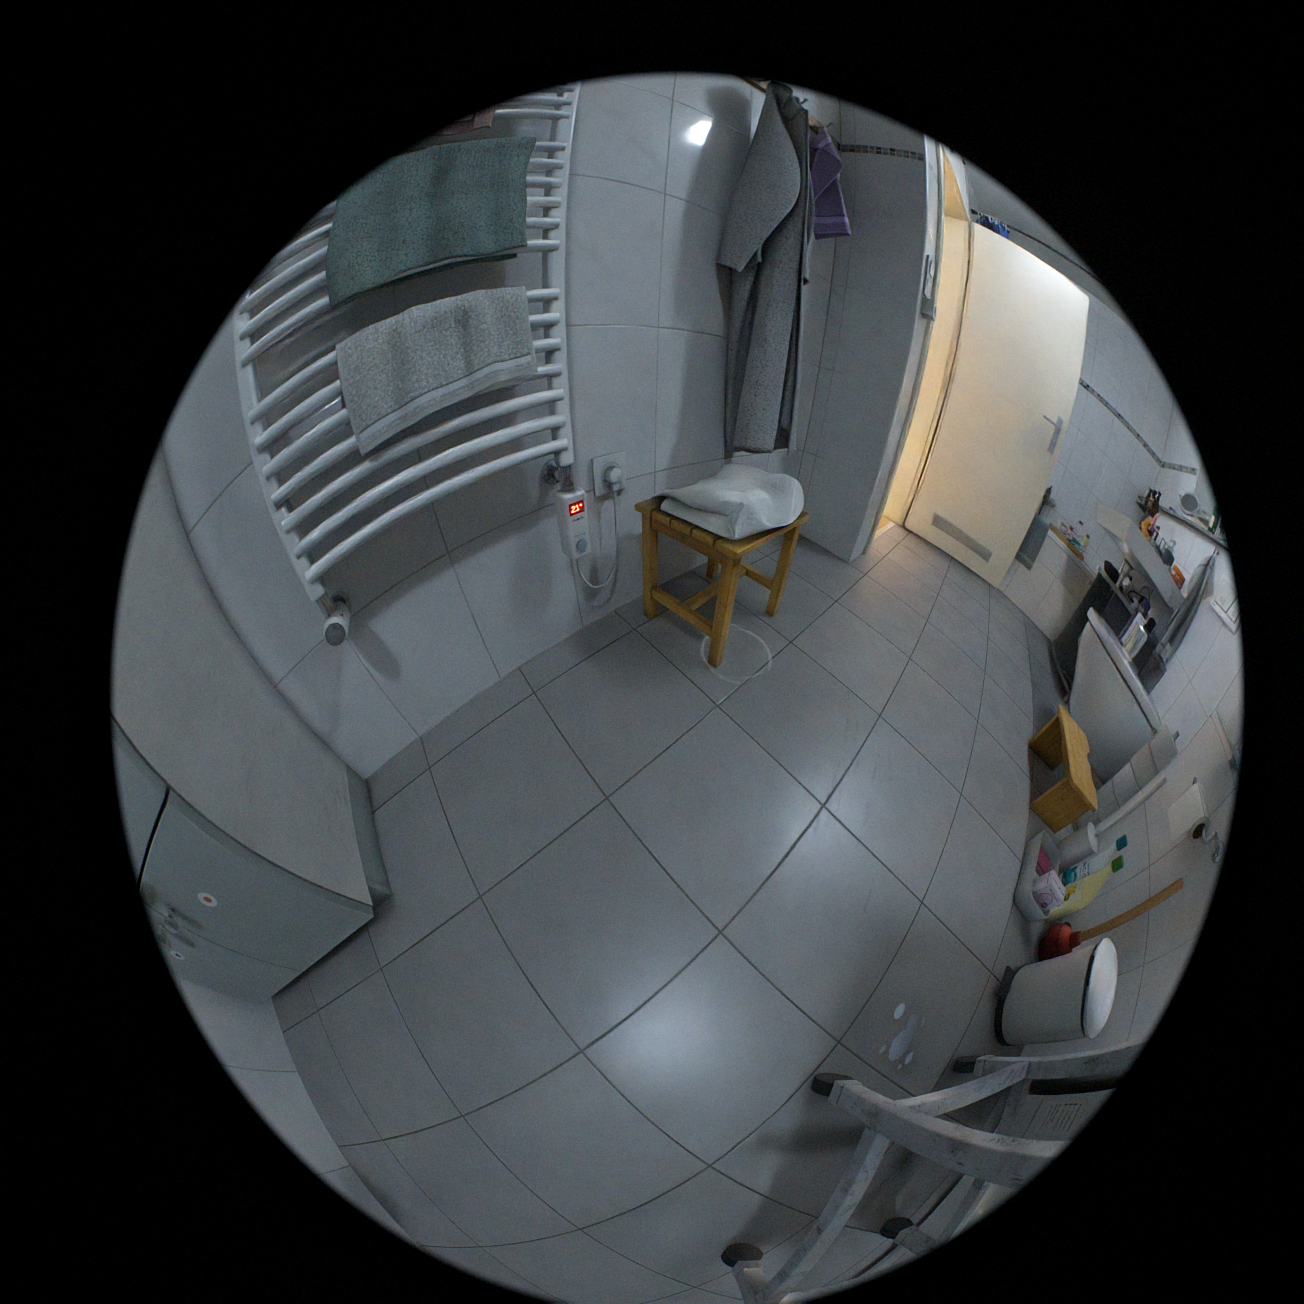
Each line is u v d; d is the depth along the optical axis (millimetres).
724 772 633
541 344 299
